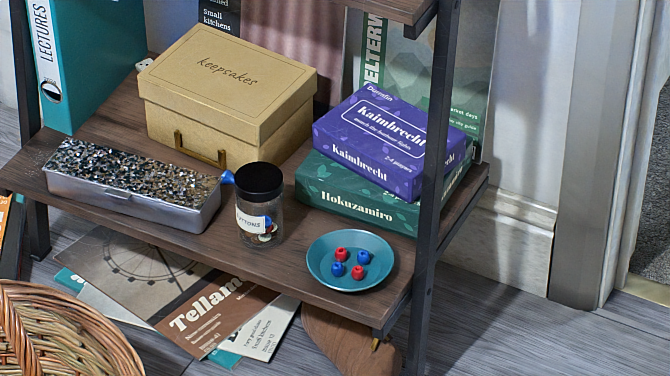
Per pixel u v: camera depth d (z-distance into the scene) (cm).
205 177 201.4
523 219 213.2
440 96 179.4
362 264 195.6
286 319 216.1
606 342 214.5
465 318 217.6
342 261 195.9
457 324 216.9
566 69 197.6
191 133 207.7
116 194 199.5
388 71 208.3
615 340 214.8
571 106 198.4
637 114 201.2
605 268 214.2
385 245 196.4
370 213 199.1
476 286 221.9
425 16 171.3
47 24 202.6
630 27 188.3
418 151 196.9
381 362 204.8
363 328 206.0
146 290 219.4
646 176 237.5
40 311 193.7
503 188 214.1
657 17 192.6
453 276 223.2
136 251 224.7
